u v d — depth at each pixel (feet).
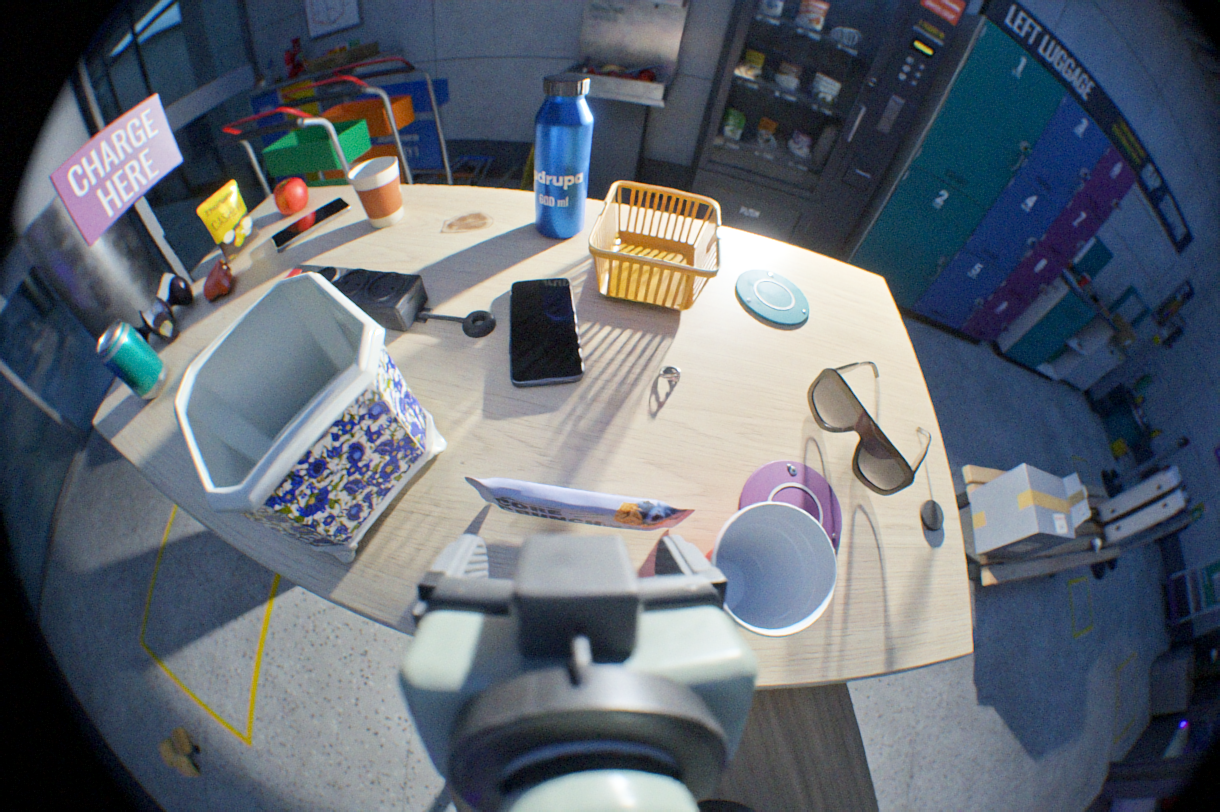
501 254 1.474
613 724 0.187
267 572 2.689
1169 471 2.000
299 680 2.189
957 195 4.544
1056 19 1.957
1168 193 2.831
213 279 1.029
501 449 1.027
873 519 1.094
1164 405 6.150
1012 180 3.895
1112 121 2.082
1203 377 4.186
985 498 2.925
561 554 0.317
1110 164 2.653
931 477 1.227
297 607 2.626
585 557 0.316
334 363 0.924
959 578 1.005
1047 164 3.374
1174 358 5.673
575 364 1.185
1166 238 3.747
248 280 1.179
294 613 2.577
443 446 0.974
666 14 4.338
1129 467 6.939
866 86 3.454
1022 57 2.250
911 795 2.306
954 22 2.245
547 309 1.299
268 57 3.685
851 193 4.887
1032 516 2.258
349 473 0.640
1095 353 6.474
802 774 0.931
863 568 0.996
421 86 3.947
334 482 0.604
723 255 1.715
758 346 1.418
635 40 4.801
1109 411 7.811
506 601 0.333
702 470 1.100
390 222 1.483
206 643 1.861
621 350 1.292
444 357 1.155
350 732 2.083
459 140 6.697
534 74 5.502
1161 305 5.354
